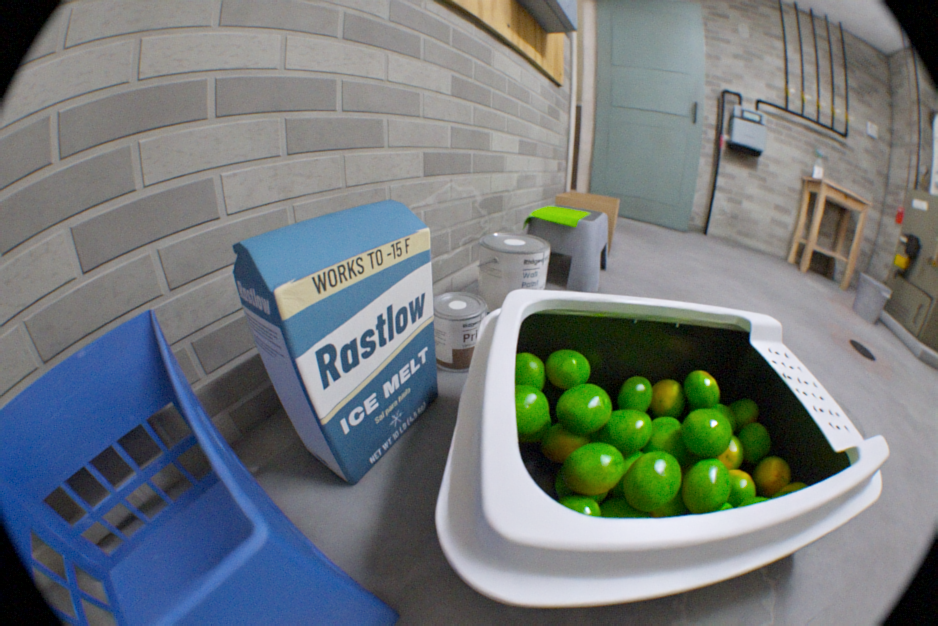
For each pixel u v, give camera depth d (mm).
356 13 322
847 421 172
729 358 428
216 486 290
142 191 189
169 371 131
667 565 128
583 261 877
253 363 390
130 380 185
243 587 56
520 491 162
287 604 74
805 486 197
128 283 200
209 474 285
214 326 322
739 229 1943
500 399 234
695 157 1723
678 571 124
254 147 302
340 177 445
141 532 165
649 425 313
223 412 350
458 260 845
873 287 687
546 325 456
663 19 1292
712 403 364
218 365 336
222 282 321
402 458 398
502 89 777
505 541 137
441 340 549
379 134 481
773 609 115
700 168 1946
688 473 260
